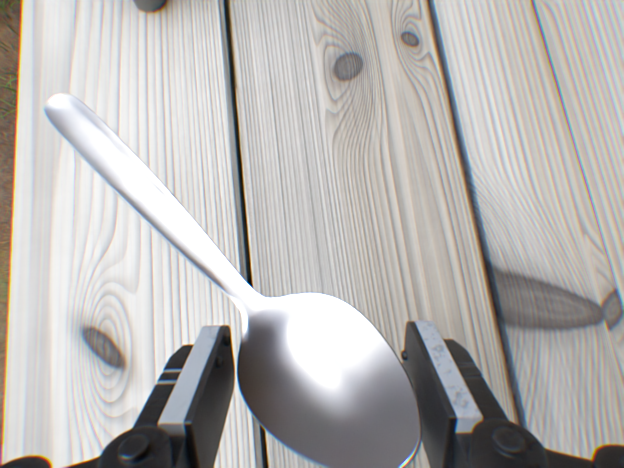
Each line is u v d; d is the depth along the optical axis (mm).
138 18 245
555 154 229
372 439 100
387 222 219
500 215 220
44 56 239
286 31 244
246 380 116
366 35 245
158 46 241
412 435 94
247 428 195
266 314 127
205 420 87
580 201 223
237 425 195
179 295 209
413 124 232
